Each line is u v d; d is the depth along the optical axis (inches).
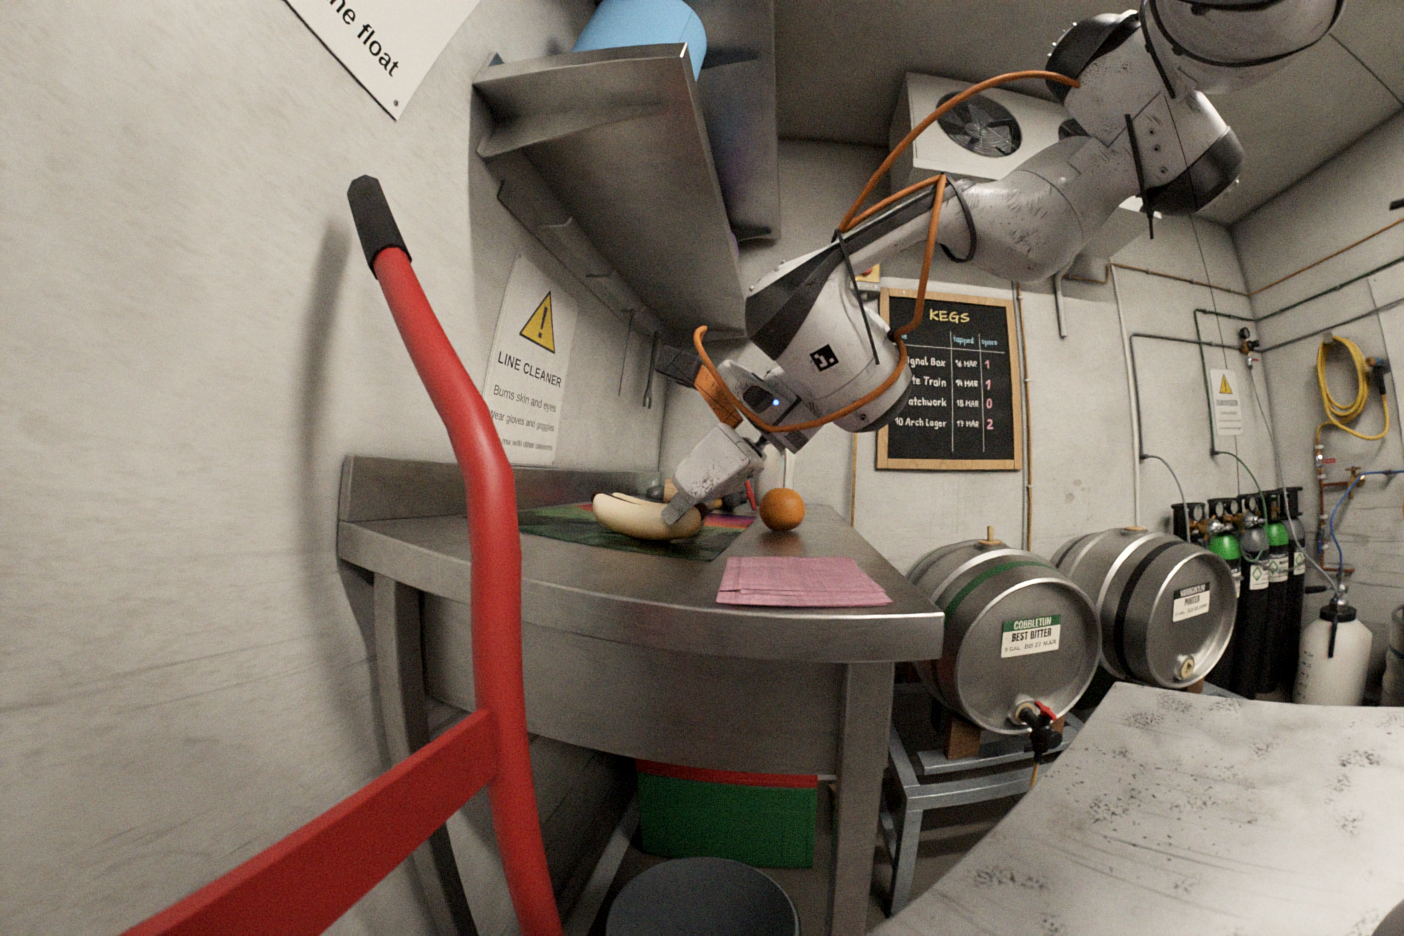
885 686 10.06
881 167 13.02
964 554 35.68
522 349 21.13
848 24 40.52
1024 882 2.85
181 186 3.36
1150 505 50.15
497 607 5.52
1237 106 38.90
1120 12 32.58
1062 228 13.76
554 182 21.54
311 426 8.31
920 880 22.13
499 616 5.50
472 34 12.57
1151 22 8.90
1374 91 25.69
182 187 3.40
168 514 3.26
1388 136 28.52
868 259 14.28
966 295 54.86
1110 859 2.84
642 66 14.41
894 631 9.79
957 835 27.49
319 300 8.50
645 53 14.12
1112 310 57.18
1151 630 27.37
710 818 24.78
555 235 23.28
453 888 6.40
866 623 9.81
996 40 40.25
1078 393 53.46
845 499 48.32
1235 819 2.63
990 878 3.02
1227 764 3.76
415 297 7.27
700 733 10.46
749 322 14.60
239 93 4.21
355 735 7.19
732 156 38.74
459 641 10.32
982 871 3.16
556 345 24.89
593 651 10.87
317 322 8.49
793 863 23.86
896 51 43.81
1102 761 4.96
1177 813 3.21
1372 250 34.91
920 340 53.26
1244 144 44.67
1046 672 26.14
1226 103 39.18
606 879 19.02
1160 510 50.04
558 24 18.48
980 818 29.55
